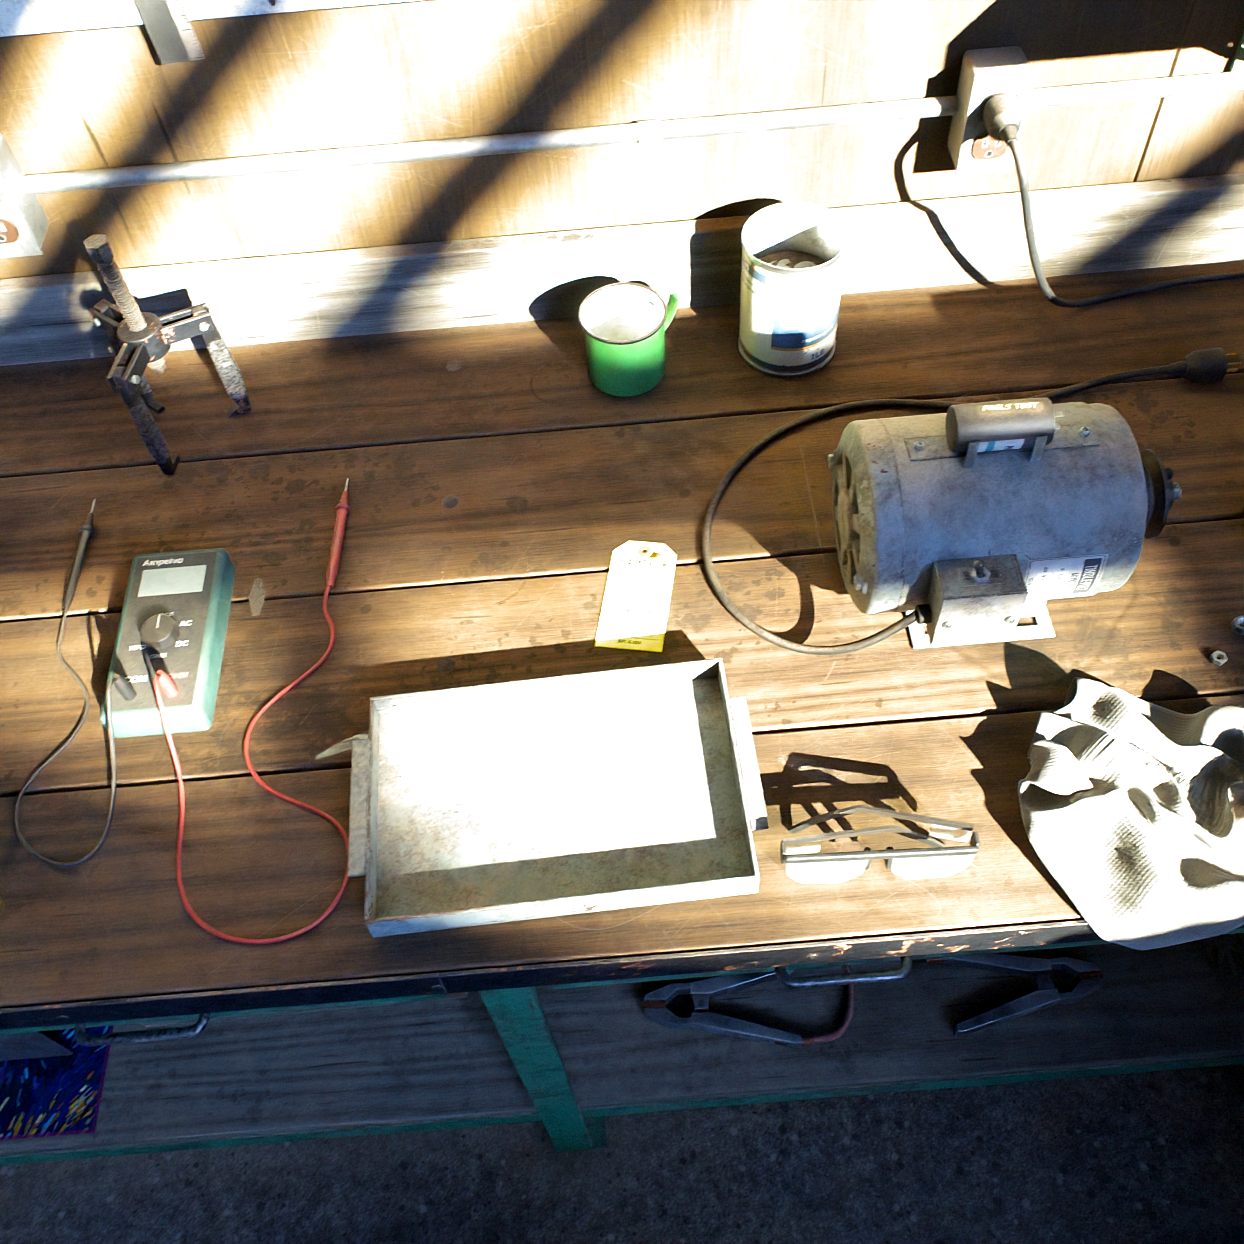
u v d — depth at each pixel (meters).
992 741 1.007
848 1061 1.522
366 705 1.059
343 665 1.084
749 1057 1.531
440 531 1.167
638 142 1.166
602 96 1.142
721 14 1.085
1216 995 1.544
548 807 0.989
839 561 1.090
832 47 1.117
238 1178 1.687
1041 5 1.097
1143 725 0.966
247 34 1.072
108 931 0.953
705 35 1.100
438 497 1.192
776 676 1.054
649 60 1.116
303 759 1.032
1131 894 0.917
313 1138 1.553
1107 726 0.987
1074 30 1.119
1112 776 0.947
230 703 1.068
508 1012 1.161
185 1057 1.568
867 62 1.132
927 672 1.048
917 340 1.281
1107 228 1.276
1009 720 1.017
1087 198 1.244
